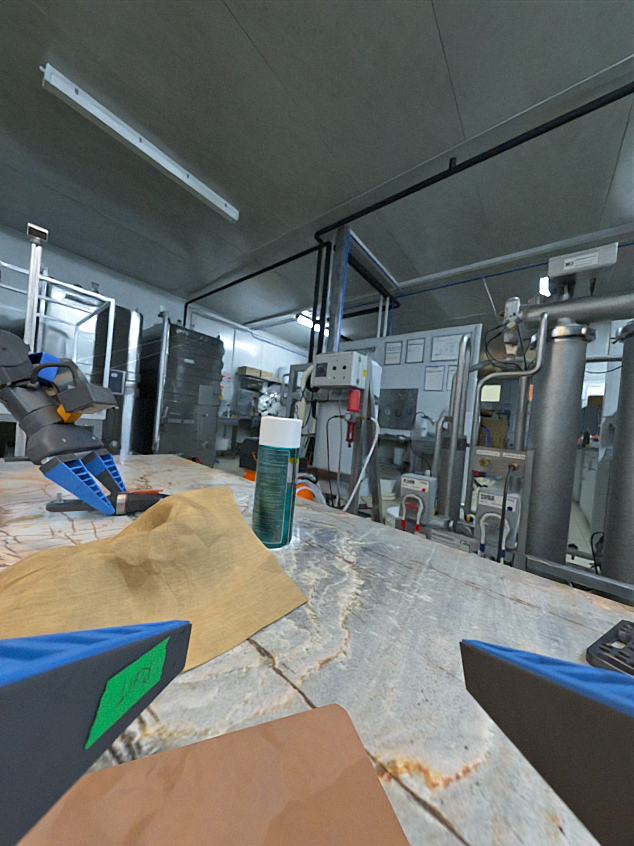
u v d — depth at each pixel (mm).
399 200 2557
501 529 690
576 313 1079
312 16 1451
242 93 1824
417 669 216
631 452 960
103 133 2178
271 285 4393
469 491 1205
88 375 2903
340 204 2664
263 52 1611
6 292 3567
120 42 1624
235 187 2577
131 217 3112
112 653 51
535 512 1108
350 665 214
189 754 148
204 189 2583
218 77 1749
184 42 1598
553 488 1075
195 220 3067
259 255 3615
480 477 6091
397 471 3791
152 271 4289
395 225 2872
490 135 1937
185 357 3644
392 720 176
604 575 1010
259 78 1735
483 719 182
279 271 3959
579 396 1068
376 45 1538
